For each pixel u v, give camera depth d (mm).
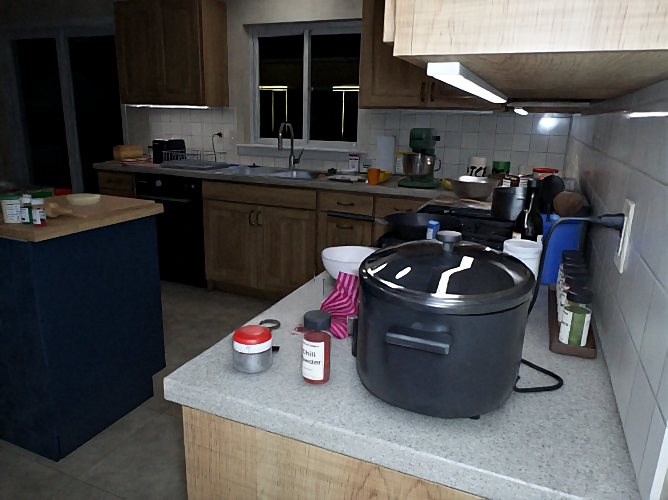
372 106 3152
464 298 591
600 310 966
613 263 893
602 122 1371
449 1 469
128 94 3891
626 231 789
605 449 611
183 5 3510
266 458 699
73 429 1914
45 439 1858
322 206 3100
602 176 1213
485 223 1873
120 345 2086
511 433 637
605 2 420
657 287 579
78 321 1871
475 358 609
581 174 1816
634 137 856
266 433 688
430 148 3027
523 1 444
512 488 558
